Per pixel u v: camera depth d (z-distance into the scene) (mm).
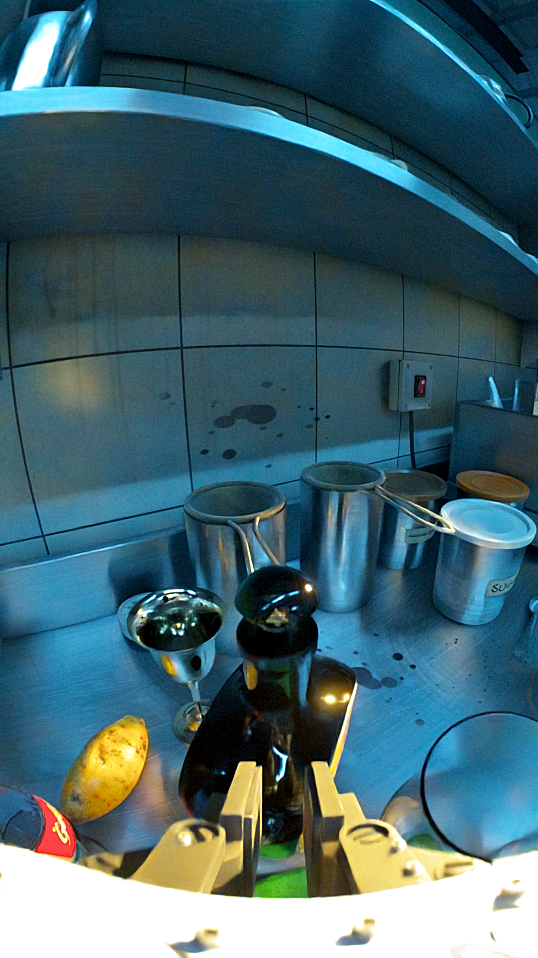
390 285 530
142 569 418
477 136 365
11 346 298
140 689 304
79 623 392
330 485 370
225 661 348
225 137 158
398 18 149
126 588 413
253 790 70
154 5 130
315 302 469
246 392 457
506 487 474
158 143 156
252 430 477
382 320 541
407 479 522
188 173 203
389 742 242
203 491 369
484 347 728
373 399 576
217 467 465
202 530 308
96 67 130
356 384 548
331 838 51
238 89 302
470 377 721
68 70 99
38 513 360
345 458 578
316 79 296
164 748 242
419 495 447
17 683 282
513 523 361
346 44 213
